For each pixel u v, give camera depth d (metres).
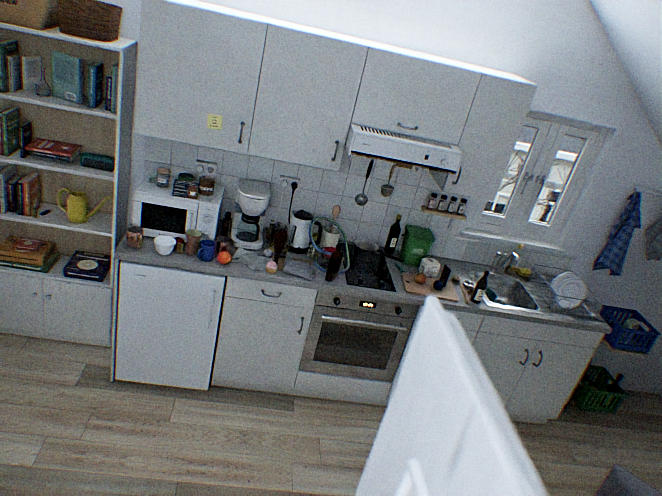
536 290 3.461
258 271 2.897
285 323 3.054
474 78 2.716
